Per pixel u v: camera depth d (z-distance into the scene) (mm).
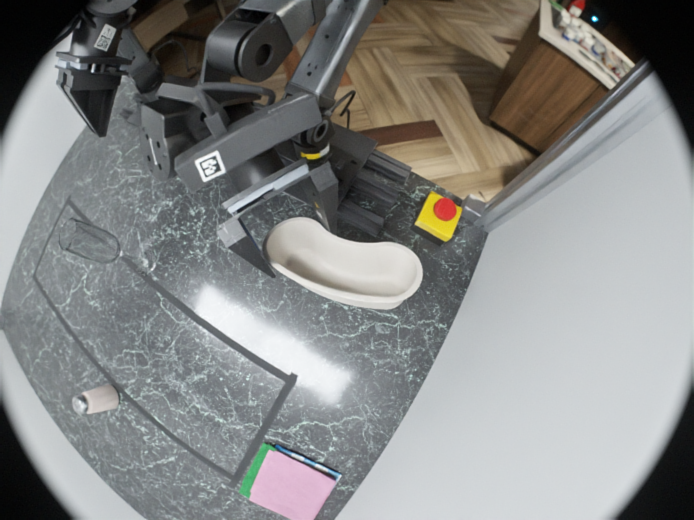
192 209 497
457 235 494
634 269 127
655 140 117
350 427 423
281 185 255
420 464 283
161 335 446
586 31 779
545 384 177
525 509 113
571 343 170
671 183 99
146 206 498
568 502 88
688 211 81
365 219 465
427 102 1624
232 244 253
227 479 392
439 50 1773
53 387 401
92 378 417
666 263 96
